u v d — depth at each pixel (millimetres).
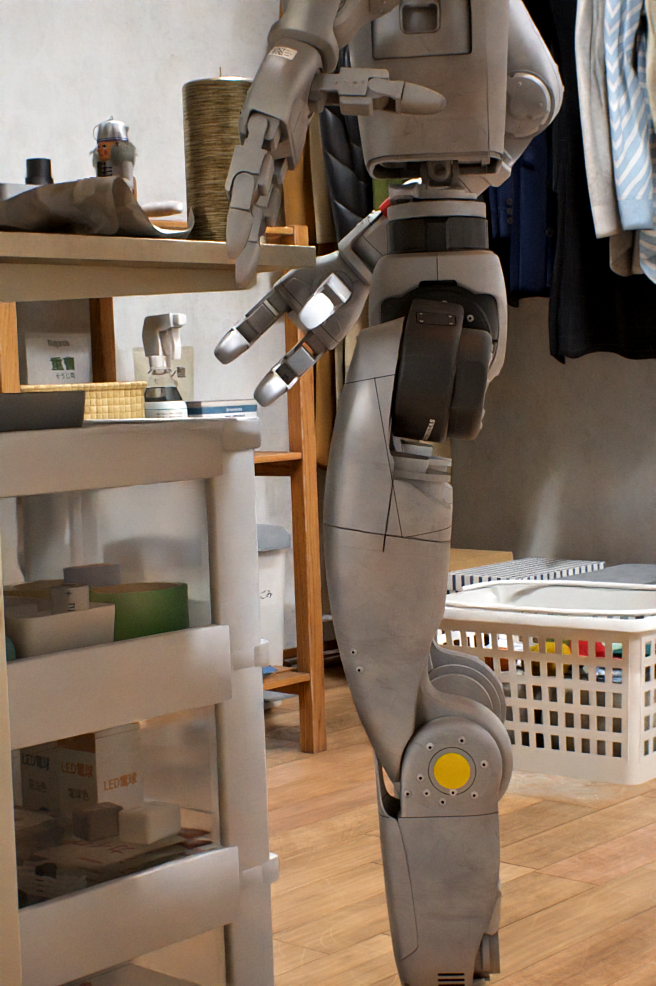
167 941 1495
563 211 3229
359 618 1353
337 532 1348
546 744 2835
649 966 1917
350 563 1348
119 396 2776
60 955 1407
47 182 2776
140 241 1380
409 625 1351
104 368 3379
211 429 1524
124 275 1436
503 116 1406
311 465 3043
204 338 3678
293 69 1231
